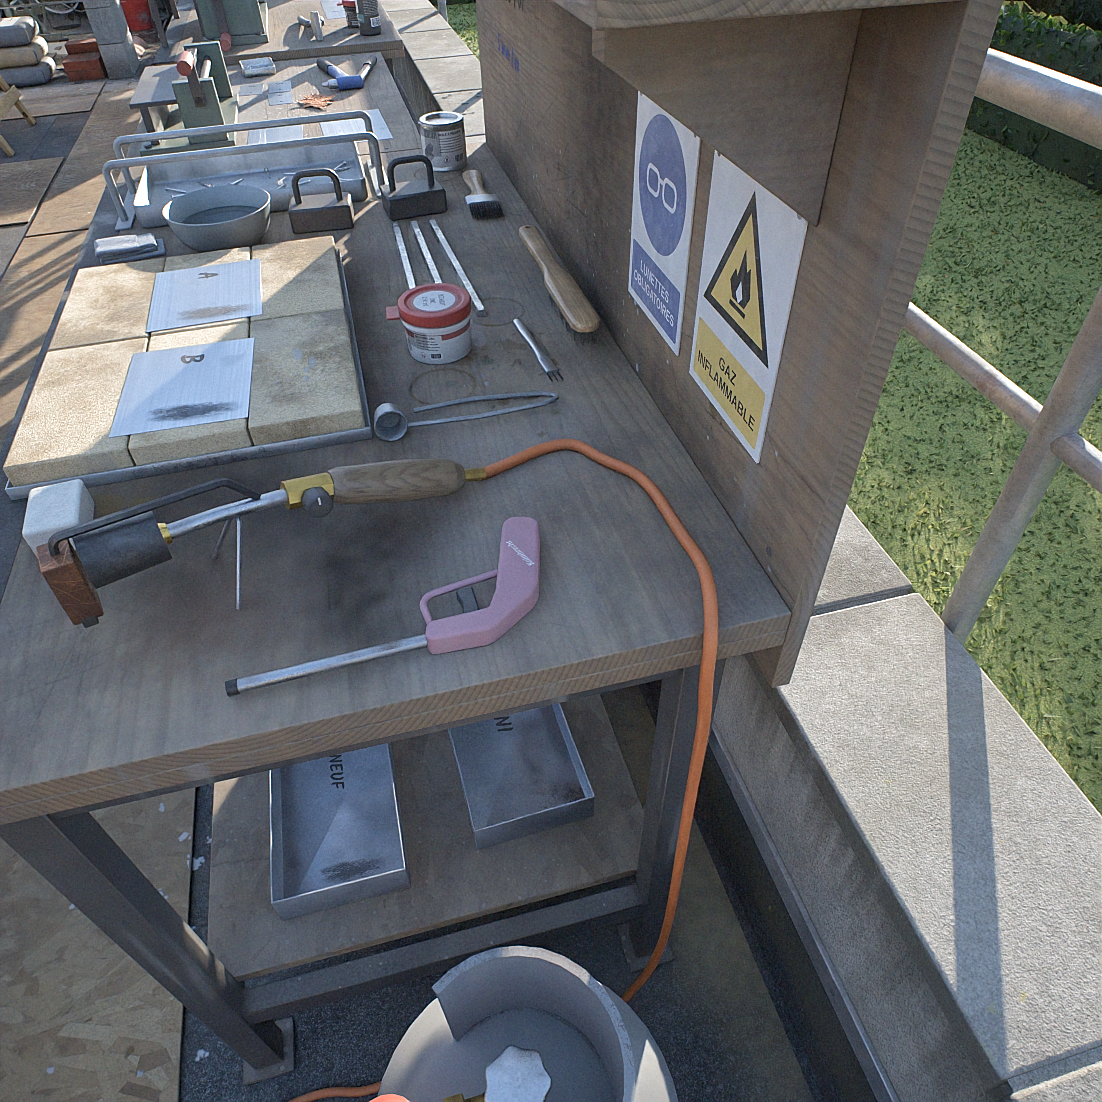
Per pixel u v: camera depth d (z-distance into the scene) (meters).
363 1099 1.067
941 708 0.903
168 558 0.590
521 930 1.028
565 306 0.912
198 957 0.860
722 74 0.409
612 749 1.197
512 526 0.666
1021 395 0.834
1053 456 0.803
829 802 0.852
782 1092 1.059
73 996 1.159
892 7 0.385
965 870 0.769
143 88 1.483
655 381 0.821
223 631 0.620
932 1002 0.753
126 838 1.335
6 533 0.710
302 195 1.227
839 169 0.452
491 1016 0.747
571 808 1.086
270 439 0.775
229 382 0.817
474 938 1.023
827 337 0.498
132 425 0.766
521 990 0.721
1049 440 0.794
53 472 0.740
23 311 2.736
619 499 0.720
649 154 0.713
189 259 1.040
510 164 1.290
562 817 1.096
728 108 0.422
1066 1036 0.665
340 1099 1.067
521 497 0.726
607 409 0.824
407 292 0.891
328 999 0.999
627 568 0.657
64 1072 1.089
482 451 0.778
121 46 4.950
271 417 0.770
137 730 0.556
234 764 0.569
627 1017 0.789
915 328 0.960
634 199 0.771
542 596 0.637
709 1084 1.068
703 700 0.622
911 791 0.830
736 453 0.663
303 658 0.599
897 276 0.427
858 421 0.494
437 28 3.539
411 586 0.649
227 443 0.766
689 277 0.686
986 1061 0.659
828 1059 1.016
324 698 0.572
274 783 1.132
